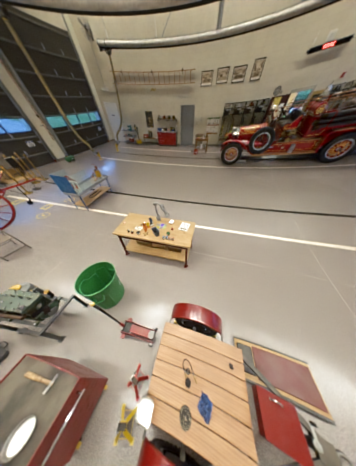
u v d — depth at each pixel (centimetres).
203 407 166.4
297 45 794.7
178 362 189.2
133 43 844.9
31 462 136.9
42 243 419.4
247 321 264.5
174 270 339.2
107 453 191.7
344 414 209.9
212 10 790.8
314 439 155.8
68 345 253.9
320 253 367.4
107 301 265.4
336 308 284.4
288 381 214.3
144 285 315.5
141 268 346.5
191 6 421.9
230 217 478.5
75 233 444.7
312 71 827.3
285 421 156.6
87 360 239.2
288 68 831.3
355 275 329.3
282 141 733.7
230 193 592.1
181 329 211.4
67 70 918.1
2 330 279.6
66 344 255.0
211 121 1009.4
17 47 746.6
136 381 201.8
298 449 149.4
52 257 382.8
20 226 473.6
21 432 144.5
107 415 205.8
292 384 213.0
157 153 1018.6
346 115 641.6
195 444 156.9
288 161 788.7
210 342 201.2
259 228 435.4
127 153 1026.3
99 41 882.7
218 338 248.0
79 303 297.3
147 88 999.1
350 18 751.5
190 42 791.3
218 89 916.7
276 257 359.8
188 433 160.1
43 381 159.6
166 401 171.3
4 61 714.5
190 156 952.1
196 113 1005.0
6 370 244.9
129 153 1025.6
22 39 762.0
